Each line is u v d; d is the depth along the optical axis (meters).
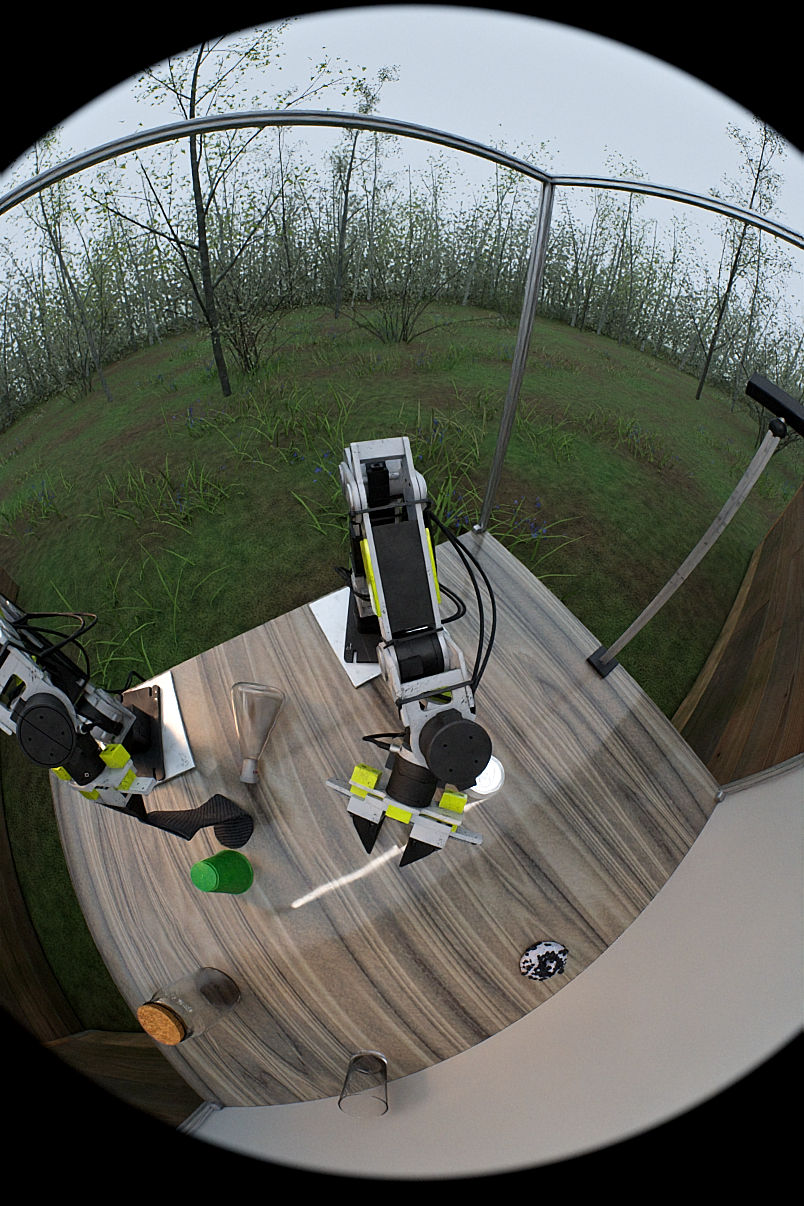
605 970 0.269
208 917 0.344
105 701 0.407
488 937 0.368
